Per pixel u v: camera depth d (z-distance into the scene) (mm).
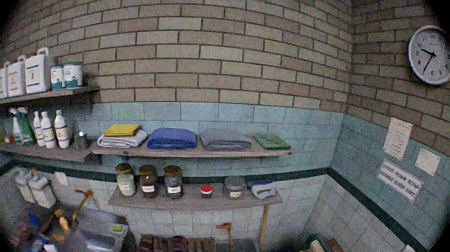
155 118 842
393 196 571
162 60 755
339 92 965
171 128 828
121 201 747
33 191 695
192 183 1001
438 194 292
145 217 1044
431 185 345
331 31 819
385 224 574
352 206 871
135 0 620
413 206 425
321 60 874
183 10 687
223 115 895
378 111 726
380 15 565
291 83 895
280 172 1082
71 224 844
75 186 883
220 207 819
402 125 558
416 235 348
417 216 382
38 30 508
